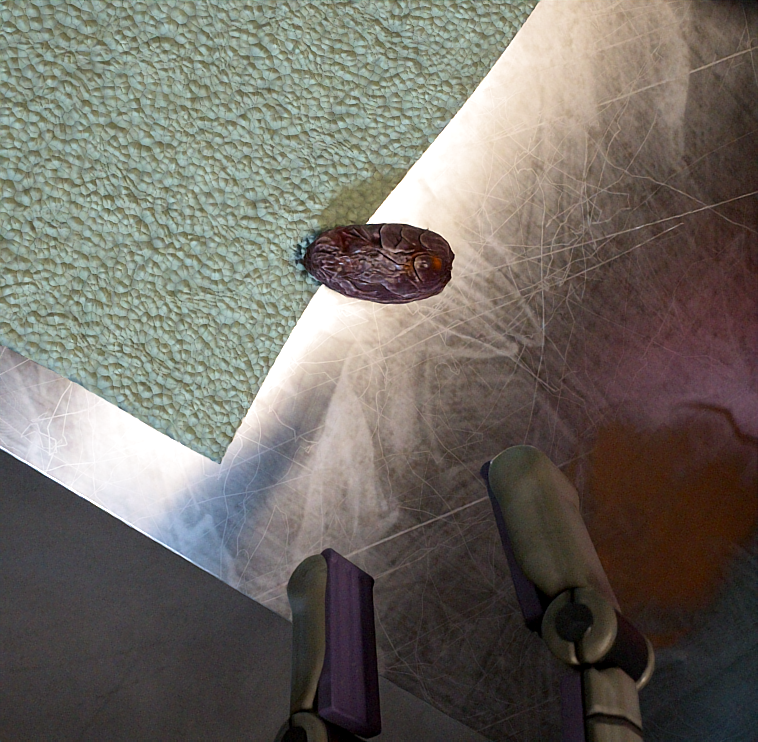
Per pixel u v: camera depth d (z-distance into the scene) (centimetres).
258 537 25.6
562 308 27.4
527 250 26.6
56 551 111.6
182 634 118.8
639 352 28.5
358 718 14.3
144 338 23.4
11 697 113.1
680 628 31.1
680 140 27.6
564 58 25.9
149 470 24.2
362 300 25.3
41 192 22.1
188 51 22.6
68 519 111.3
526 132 26.0
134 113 22.4
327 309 25.0
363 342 25.5
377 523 26.7
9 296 22.2
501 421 27.4
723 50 27.5
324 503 26.0
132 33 22.1
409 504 26.9
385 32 24.0
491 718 29.3
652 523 29.9
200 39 22.6
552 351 27.5
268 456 25.2
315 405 25.4
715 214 28.5
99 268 22.8
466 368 26.7
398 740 132.5
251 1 22.8
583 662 11.5
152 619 117.1
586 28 26.0
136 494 24.2
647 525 29.8
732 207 28.7
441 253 23.8
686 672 31.6
